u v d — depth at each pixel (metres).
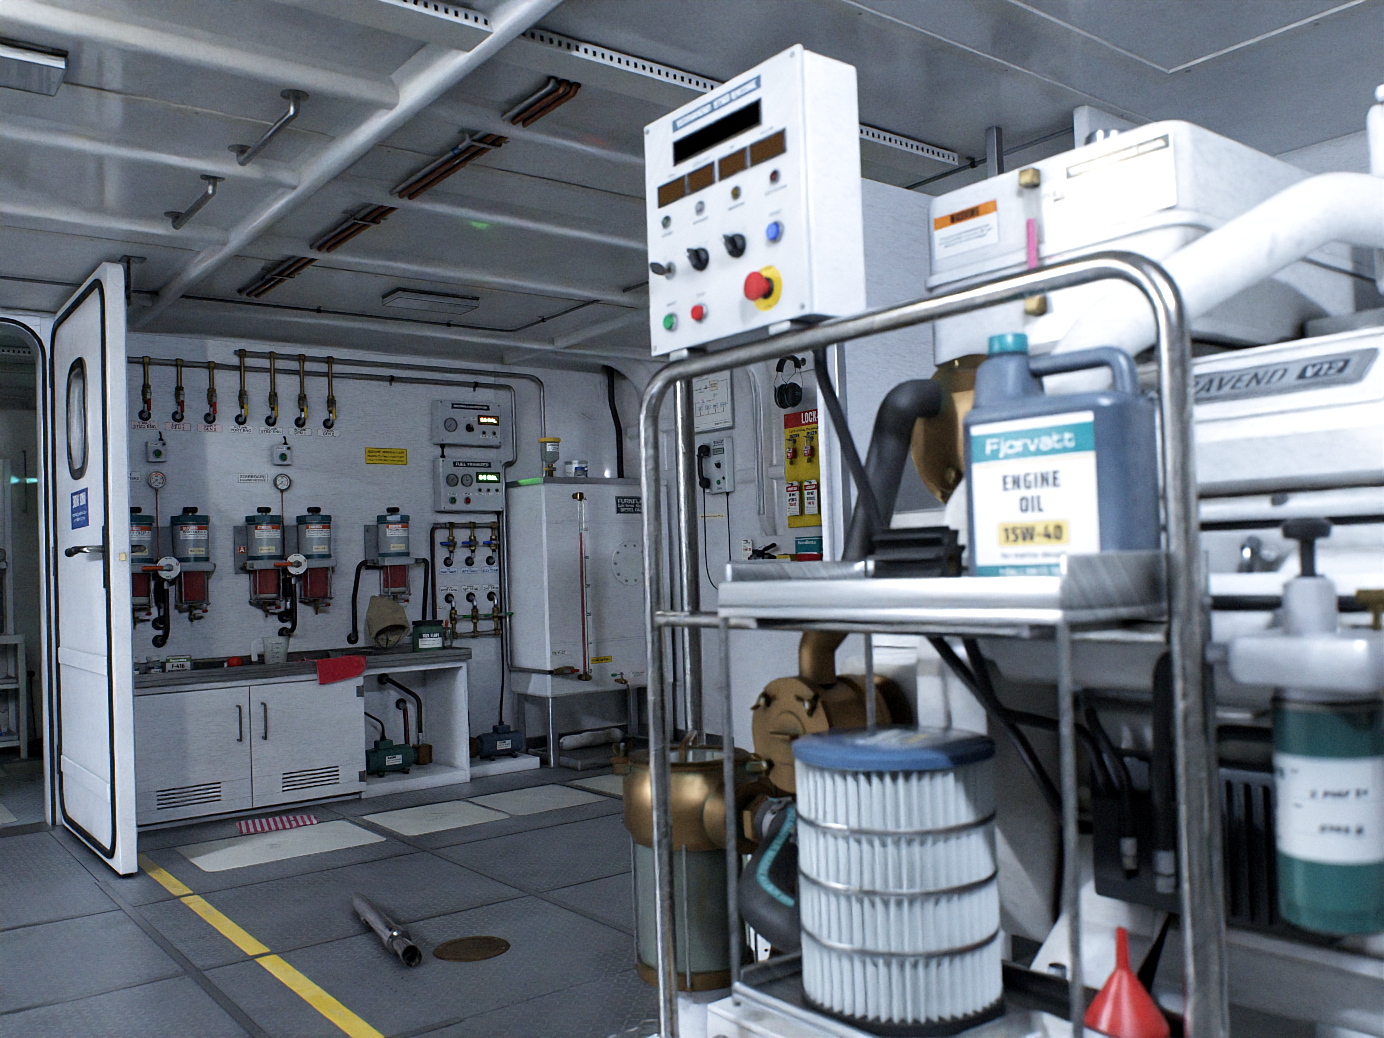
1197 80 2.548
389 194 3.085
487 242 3.640
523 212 3.328
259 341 4.863
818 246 1.495
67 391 4.060
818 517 4.893
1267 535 1.246
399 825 4.135
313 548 4.795
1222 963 1.152
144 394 4.515
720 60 2.372
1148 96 2.632
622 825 4.027
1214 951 1.072
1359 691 0.979
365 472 5.120
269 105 2.513
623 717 5.932
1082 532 1.134
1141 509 1.137
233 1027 2.321
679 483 2.730
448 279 4.086
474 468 5.359
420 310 4.556
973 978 1.247
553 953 2.713
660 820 1.747
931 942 1.224
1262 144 2.972
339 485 5.043
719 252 1.615
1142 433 1.145
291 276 3.874
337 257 3.631
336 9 2.018
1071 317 1.473
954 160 2.951
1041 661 1.388
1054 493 1.156
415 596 5.242
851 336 1.424
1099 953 1.479
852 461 1.522
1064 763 1.006
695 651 2.714
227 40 2.193
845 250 1.525
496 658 5.496
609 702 5.883
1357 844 1.001
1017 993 1.329
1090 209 1.448
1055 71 2.479
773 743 1.621
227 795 4.316
